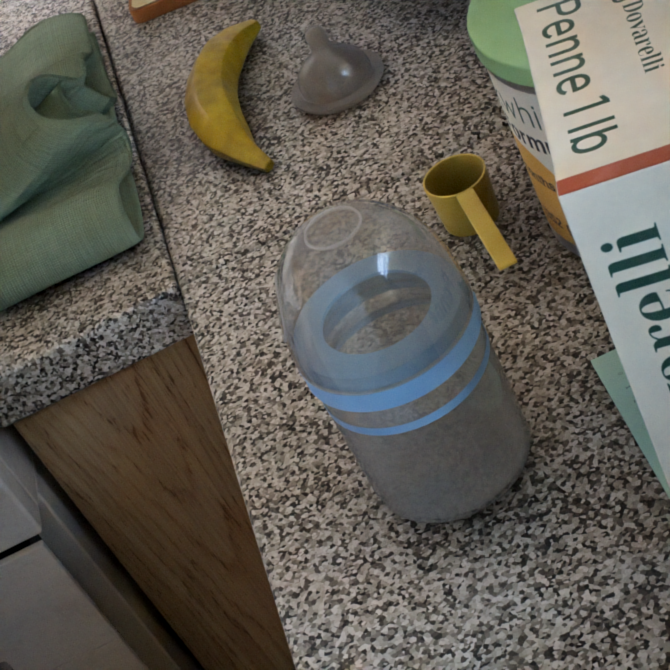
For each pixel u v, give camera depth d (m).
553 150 0.534
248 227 0.914
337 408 0.645
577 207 0.519
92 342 0.908
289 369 0.811
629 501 0.666
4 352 0.918
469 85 0.931
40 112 1.007
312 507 0.735
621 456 0.685
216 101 0.973
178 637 1.146
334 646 0.671
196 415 0.992
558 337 0.752
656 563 0.638
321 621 0.684
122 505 1.021
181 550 1.058
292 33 1.054
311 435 0.769
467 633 0.649
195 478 1.023
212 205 0.944
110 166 0.975
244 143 0.948
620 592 0.635
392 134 0.925
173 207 0.959
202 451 1.011
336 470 0.746
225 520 1.052
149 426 0.988
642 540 0.649
